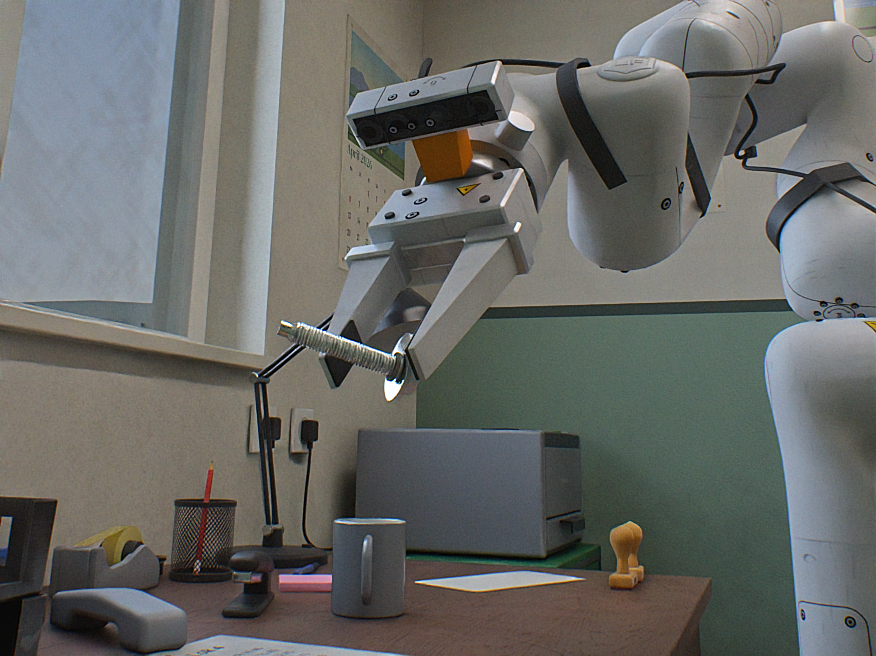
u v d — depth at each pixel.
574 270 2.520
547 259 2.552
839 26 0.879
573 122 0.610
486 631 0.957
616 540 1.297
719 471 2.281
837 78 0.862
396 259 0.525
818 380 0.714
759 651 2.159
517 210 0.528
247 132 1.953
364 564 0.995
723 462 2.284
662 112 0.599
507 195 0.520
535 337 2.508
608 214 0.629
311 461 1.965
